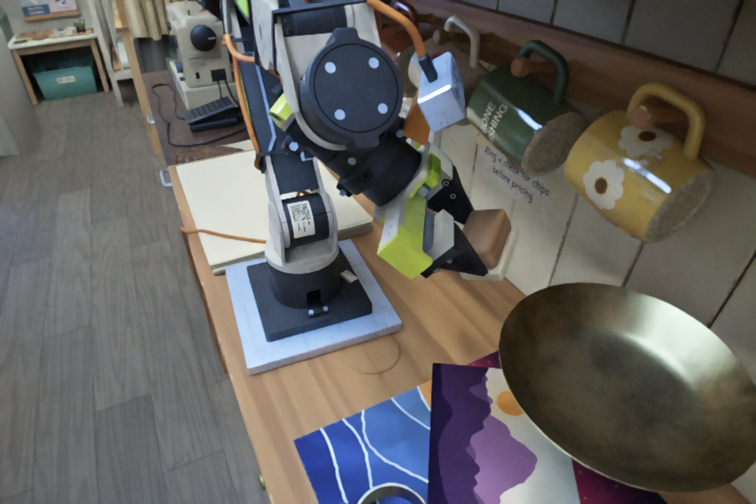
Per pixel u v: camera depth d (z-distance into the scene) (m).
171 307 1.832
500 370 0.549
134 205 2.452
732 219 0.372
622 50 0.402
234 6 0.508
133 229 2.269
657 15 0.381
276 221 0.501
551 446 0.470
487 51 0.562
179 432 1.393
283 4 0.332
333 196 0.832
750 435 0.298
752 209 0.355
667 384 0.370
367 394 0.522
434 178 0.356
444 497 0.428
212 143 1.253
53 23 3.928
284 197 0.828
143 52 2.267
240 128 1.338
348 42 0.271
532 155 0.445
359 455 0.461
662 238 0.367
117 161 2.877
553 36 0.466
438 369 0.550
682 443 0.325
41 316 1.774
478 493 0.431
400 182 0.353
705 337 0.369
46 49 3.589
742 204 0.361
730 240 0.378
